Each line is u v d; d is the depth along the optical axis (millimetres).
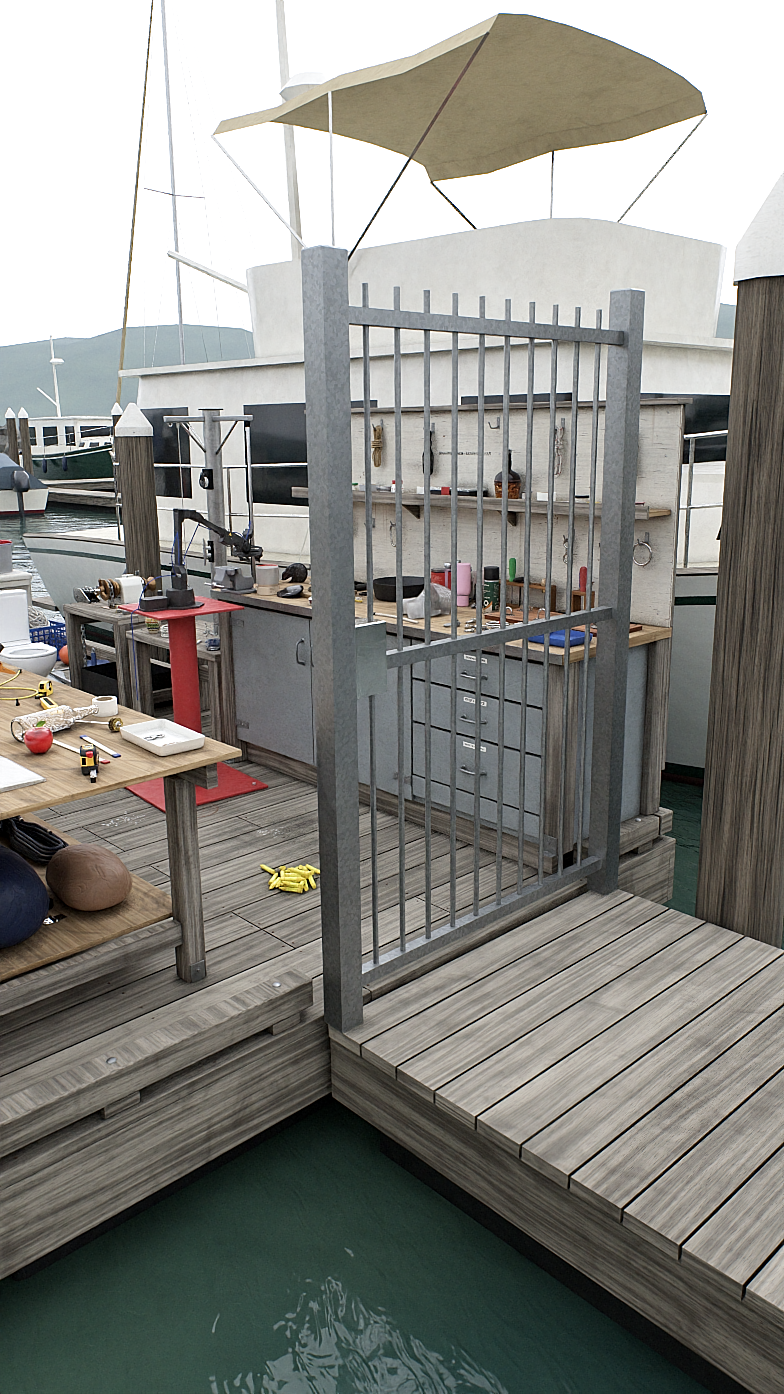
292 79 8781
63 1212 2527
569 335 3129
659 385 6437
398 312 2649
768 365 3109
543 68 7232
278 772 5178
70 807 4730
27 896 2936
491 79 7459
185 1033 2729
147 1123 2657
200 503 8867
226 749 2974
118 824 4520
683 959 3322
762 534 3221
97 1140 2559
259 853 4192
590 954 3368
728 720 3397
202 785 2978
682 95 7676
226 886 3894
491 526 4625
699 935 3476
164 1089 2699
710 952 3364
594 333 3210
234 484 8482
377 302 7257
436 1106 2716
